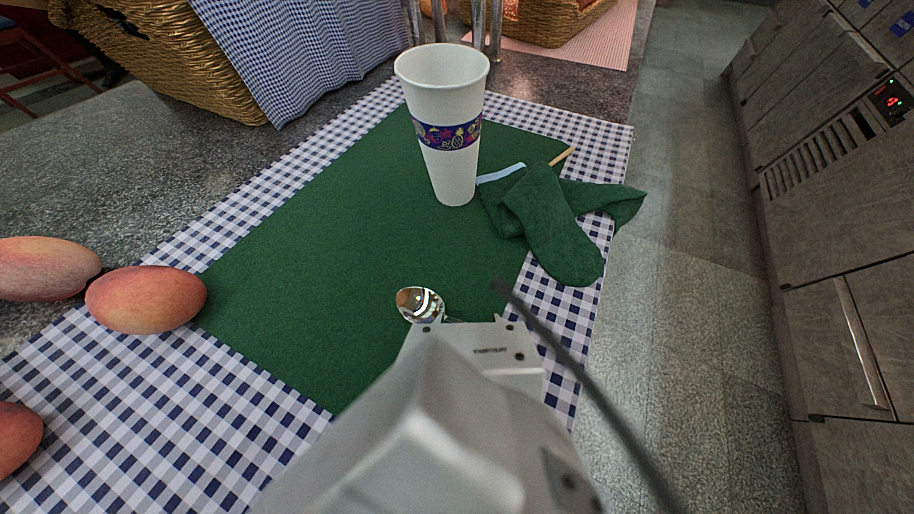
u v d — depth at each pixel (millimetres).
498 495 51
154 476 196
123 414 217
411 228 326
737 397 980
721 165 1728
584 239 315
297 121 455
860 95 1103
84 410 218
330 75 477
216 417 217
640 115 2047
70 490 191
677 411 952
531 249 307
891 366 718
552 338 54
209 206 344
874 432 701
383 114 471
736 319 1148
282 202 350
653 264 1296
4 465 178
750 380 1013
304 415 219
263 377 234
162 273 227
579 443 894
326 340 250
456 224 331
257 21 351
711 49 2793
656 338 1096
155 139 420
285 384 231
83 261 261
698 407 960
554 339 54
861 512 670
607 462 868
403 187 366
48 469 197
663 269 1281
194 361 240
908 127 891
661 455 881
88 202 344
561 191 322
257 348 245
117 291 204
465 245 314
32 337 248
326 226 325
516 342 157
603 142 436
